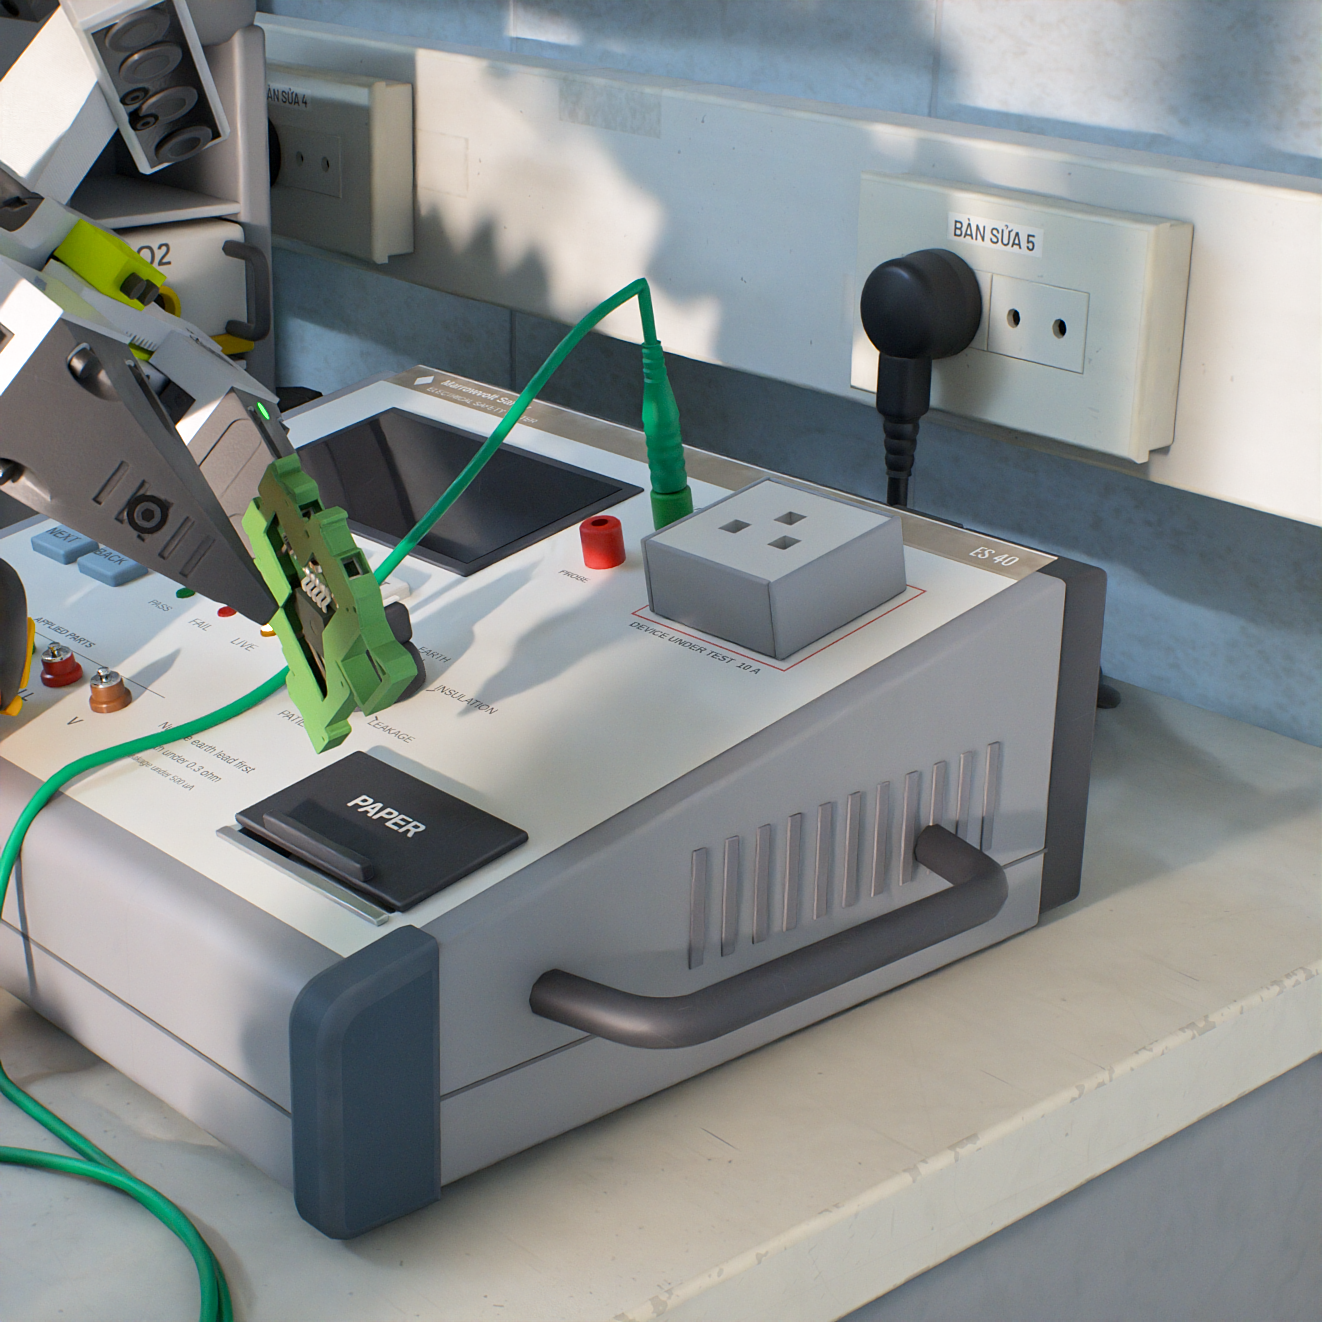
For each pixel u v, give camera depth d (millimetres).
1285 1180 761
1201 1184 726
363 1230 566
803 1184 601
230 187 951
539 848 594
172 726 672
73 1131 609
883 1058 660
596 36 1084
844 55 982
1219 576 904
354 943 567
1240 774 852
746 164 923
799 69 1001
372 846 598
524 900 577
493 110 1022
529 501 773
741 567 665
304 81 1074
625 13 1068
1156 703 915
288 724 665
